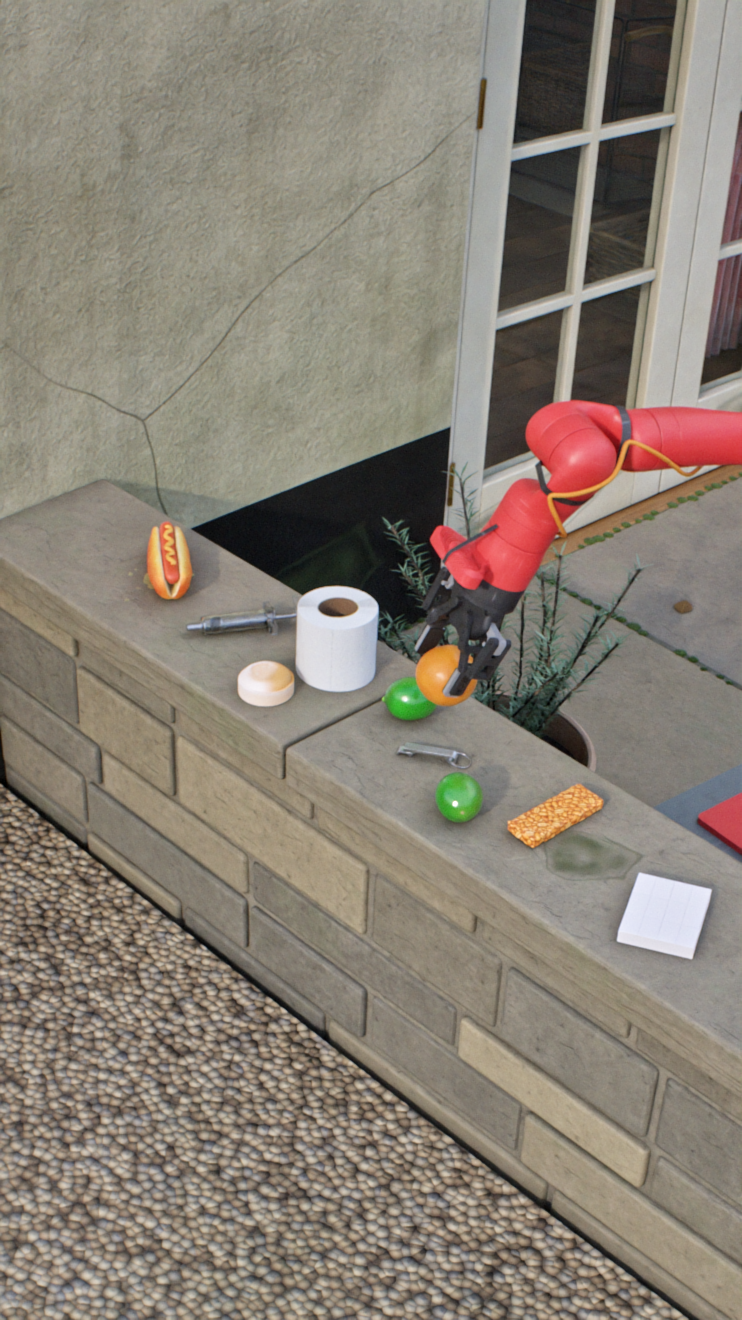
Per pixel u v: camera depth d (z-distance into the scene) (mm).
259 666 2341
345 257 2871
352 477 3174
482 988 2265
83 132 2364
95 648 2478
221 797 2478
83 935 2661
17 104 2258
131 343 2647
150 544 2531
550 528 1973
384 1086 2526
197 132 2509
